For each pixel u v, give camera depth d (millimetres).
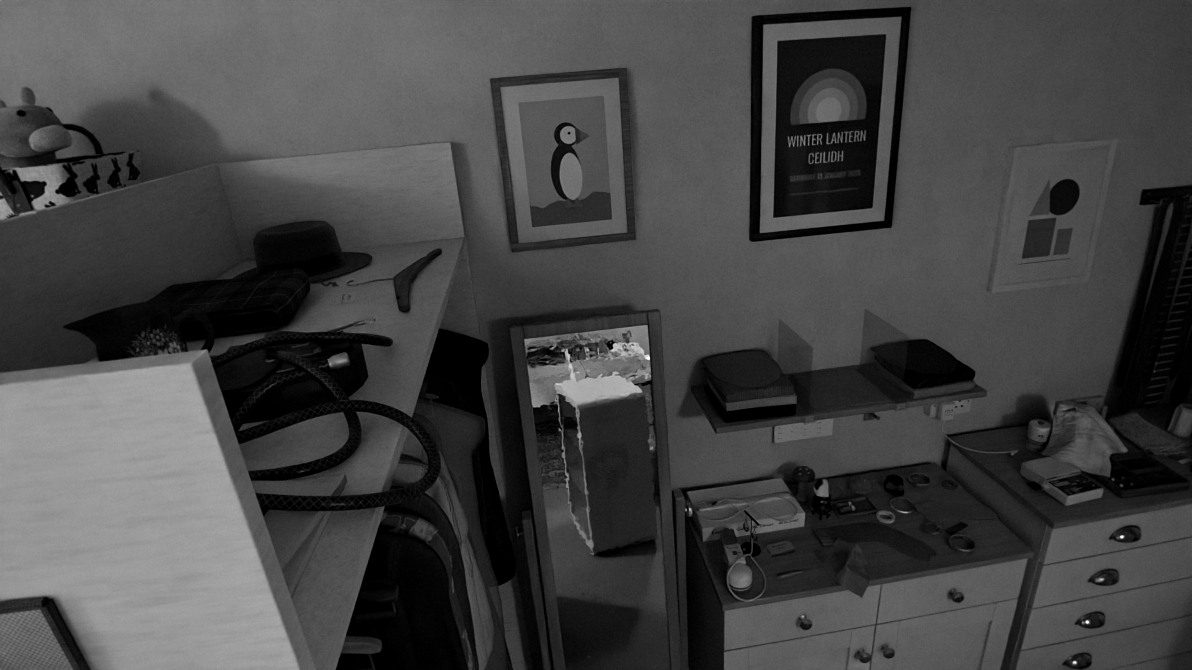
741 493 1964
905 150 1736
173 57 1432
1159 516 1718
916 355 1837
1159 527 1734
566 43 1530
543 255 1715
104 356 772
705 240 1758
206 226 1404
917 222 1819
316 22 1445
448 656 1008
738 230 1759
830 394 1795
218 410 320
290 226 1421
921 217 1815
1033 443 1952
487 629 1360
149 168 1510
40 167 1090
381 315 1086
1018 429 2083
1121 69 1729
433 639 983
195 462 319
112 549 331
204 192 1411
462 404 1454
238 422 700
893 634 1752
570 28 1519
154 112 1468
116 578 338
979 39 1650
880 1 1585
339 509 549
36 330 885
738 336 1879
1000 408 2104
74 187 1137
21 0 1351
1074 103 1748
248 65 1459
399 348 937
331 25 1451
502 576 1938
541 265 1724
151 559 336
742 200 1729
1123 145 1814
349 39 1467
